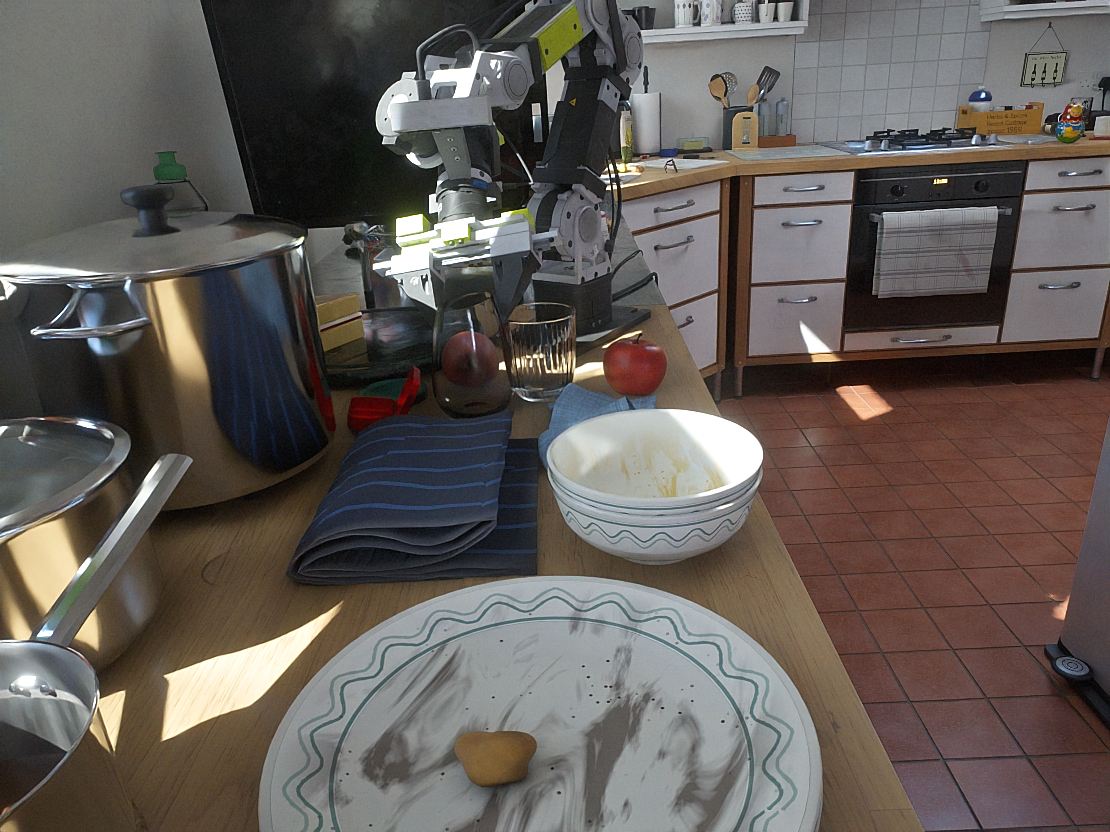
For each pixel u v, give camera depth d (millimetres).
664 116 3458
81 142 873
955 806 1452
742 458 602
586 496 537
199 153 1158
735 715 417
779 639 500
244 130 1190
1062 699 1676
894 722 1643
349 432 838
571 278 1047
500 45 917
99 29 919
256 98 1167
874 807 384
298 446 706
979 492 2481
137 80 997
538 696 445
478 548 603
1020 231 3019
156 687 490
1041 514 2344
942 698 1697
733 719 415
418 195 1233
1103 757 1534
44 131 811
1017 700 1680
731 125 3347
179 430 637
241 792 413
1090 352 3556
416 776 398
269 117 1180
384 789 392
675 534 530
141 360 612
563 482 551
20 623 451
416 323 1119
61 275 584
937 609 1970
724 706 424
